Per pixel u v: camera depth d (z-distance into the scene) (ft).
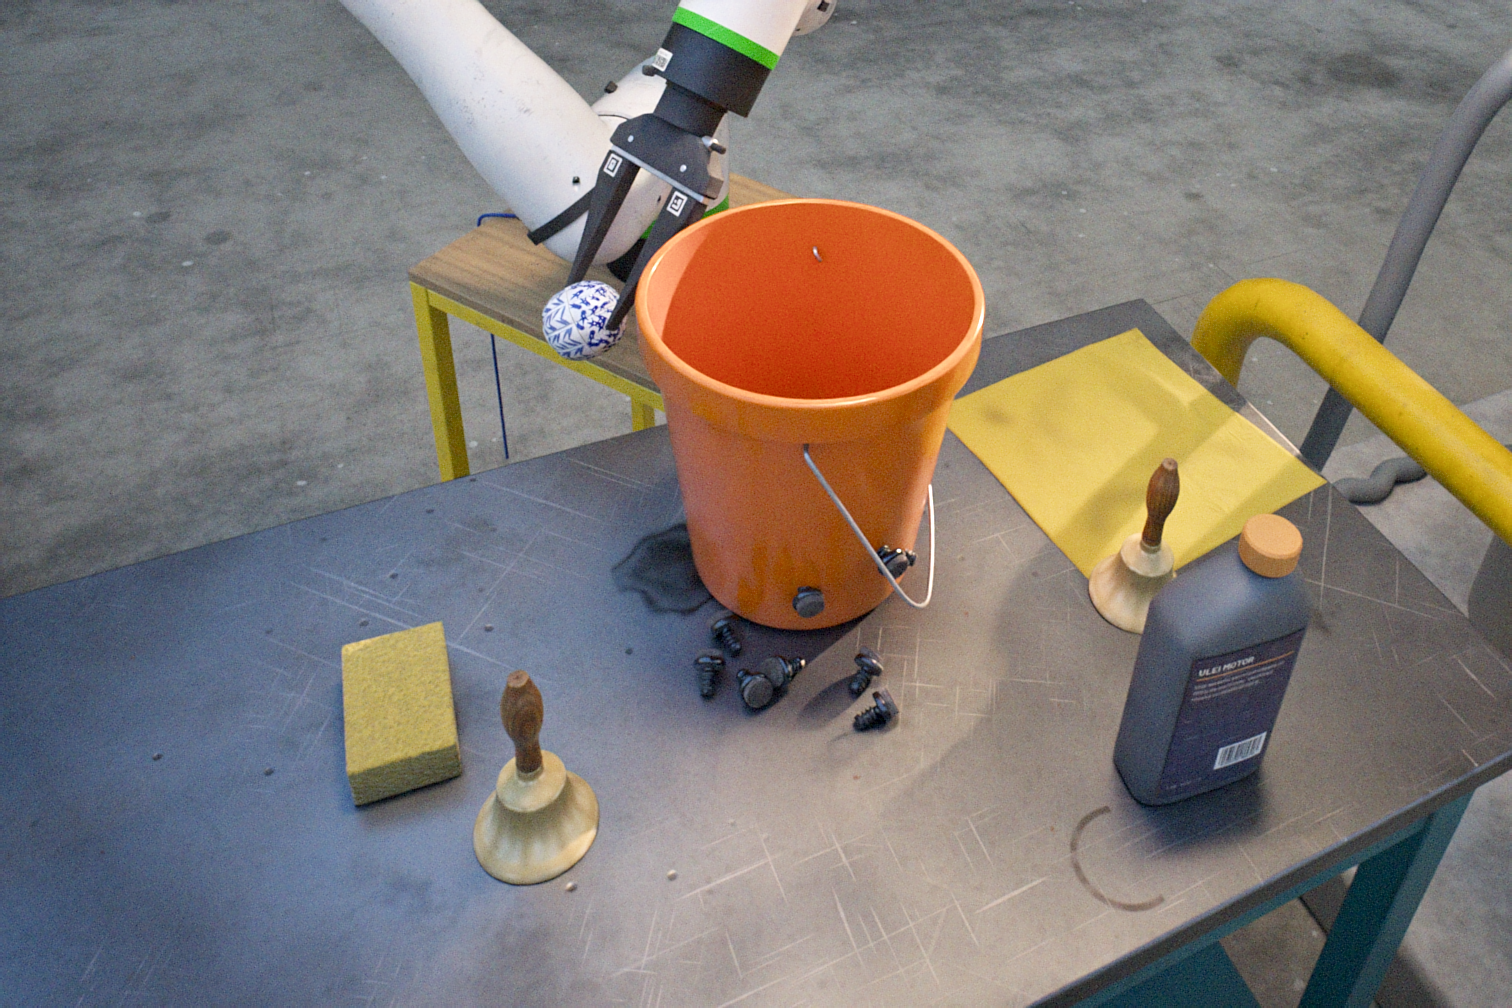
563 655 3.268
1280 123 12.197
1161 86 12.671
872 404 2.856
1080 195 10.775
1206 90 12.676
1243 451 4.123
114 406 7.765
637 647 3.307
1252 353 9.118
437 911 2.706
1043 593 3.565
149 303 8.611
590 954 2.657
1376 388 4.907
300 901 2.700
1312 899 5.633
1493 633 6.324
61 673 3.110
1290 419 8.539
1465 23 14.705
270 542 3.500
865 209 3.523
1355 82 13.112
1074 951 2.741
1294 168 11.470
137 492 7.207
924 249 3.465
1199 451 4.103
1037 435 4.109
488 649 3.265
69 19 12.016
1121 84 12.637
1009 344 4.502
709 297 3.489
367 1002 2.546
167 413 7.751
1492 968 5.099
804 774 3.041
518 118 3.961
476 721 3.090
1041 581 3.601
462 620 3.334
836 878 2.834
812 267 3.613
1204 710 2.867
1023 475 3.950
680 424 3.080
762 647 3.338
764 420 2.843
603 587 3.461
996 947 2.735
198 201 9.668
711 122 3.851
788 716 3.170
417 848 2.816
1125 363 4.405
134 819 2.820
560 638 3.311
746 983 2.633
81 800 2.847
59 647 3.171
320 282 8.952
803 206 3.530
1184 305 9.548
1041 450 4.052
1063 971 2.704
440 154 10.513
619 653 3.287
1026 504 3.846
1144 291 9.661
